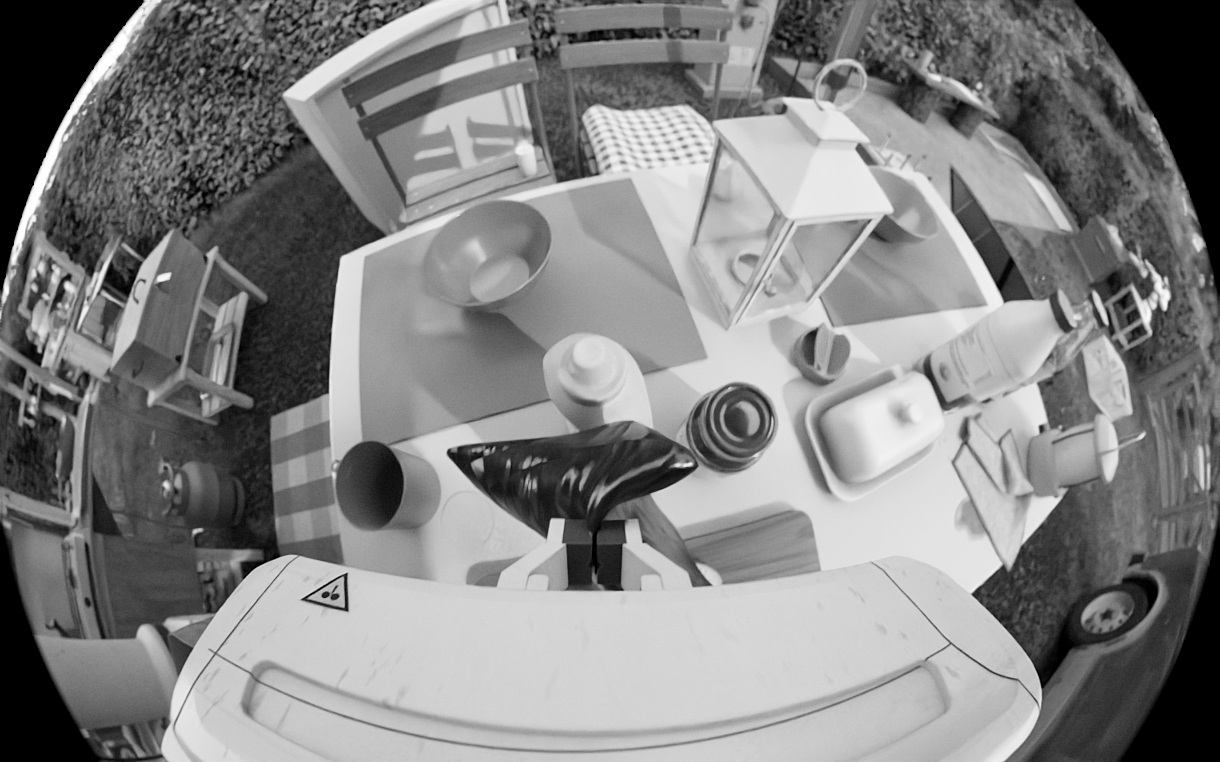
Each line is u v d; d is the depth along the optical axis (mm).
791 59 1725
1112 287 1297
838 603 73
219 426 1124
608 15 542
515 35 531
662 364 395
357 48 666
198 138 949
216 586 731
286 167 1538
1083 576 782
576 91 1586
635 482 122
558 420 384
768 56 1797
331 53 1029
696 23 570
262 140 1337
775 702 51
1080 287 1339
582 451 154
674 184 471
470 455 191
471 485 368
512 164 813
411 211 784
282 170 1608
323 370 1172
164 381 739
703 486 364
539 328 409
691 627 72
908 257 440
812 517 352
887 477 346
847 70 436
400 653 59
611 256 433
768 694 53
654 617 75
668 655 65
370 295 430
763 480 364
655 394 390
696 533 353
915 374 335
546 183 788
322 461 1079
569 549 117
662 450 128
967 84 1613
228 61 659
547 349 402
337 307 432
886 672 51
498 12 792
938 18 953
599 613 76
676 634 70
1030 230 1444
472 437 381
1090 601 634
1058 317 170
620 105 1533
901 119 1651
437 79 880
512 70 610
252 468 1074
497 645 65
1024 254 1341
